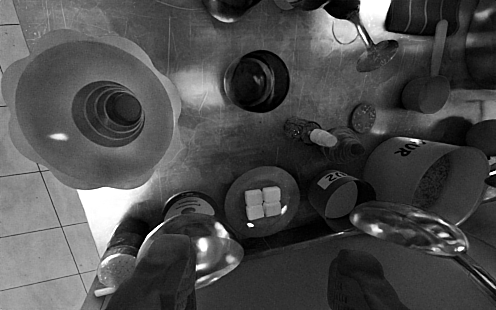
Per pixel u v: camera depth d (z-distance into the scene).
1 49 0.974
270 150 0.434
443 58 0.466
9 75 0.210
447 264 0.408
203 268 0.227
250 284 0.399
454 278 0.380
